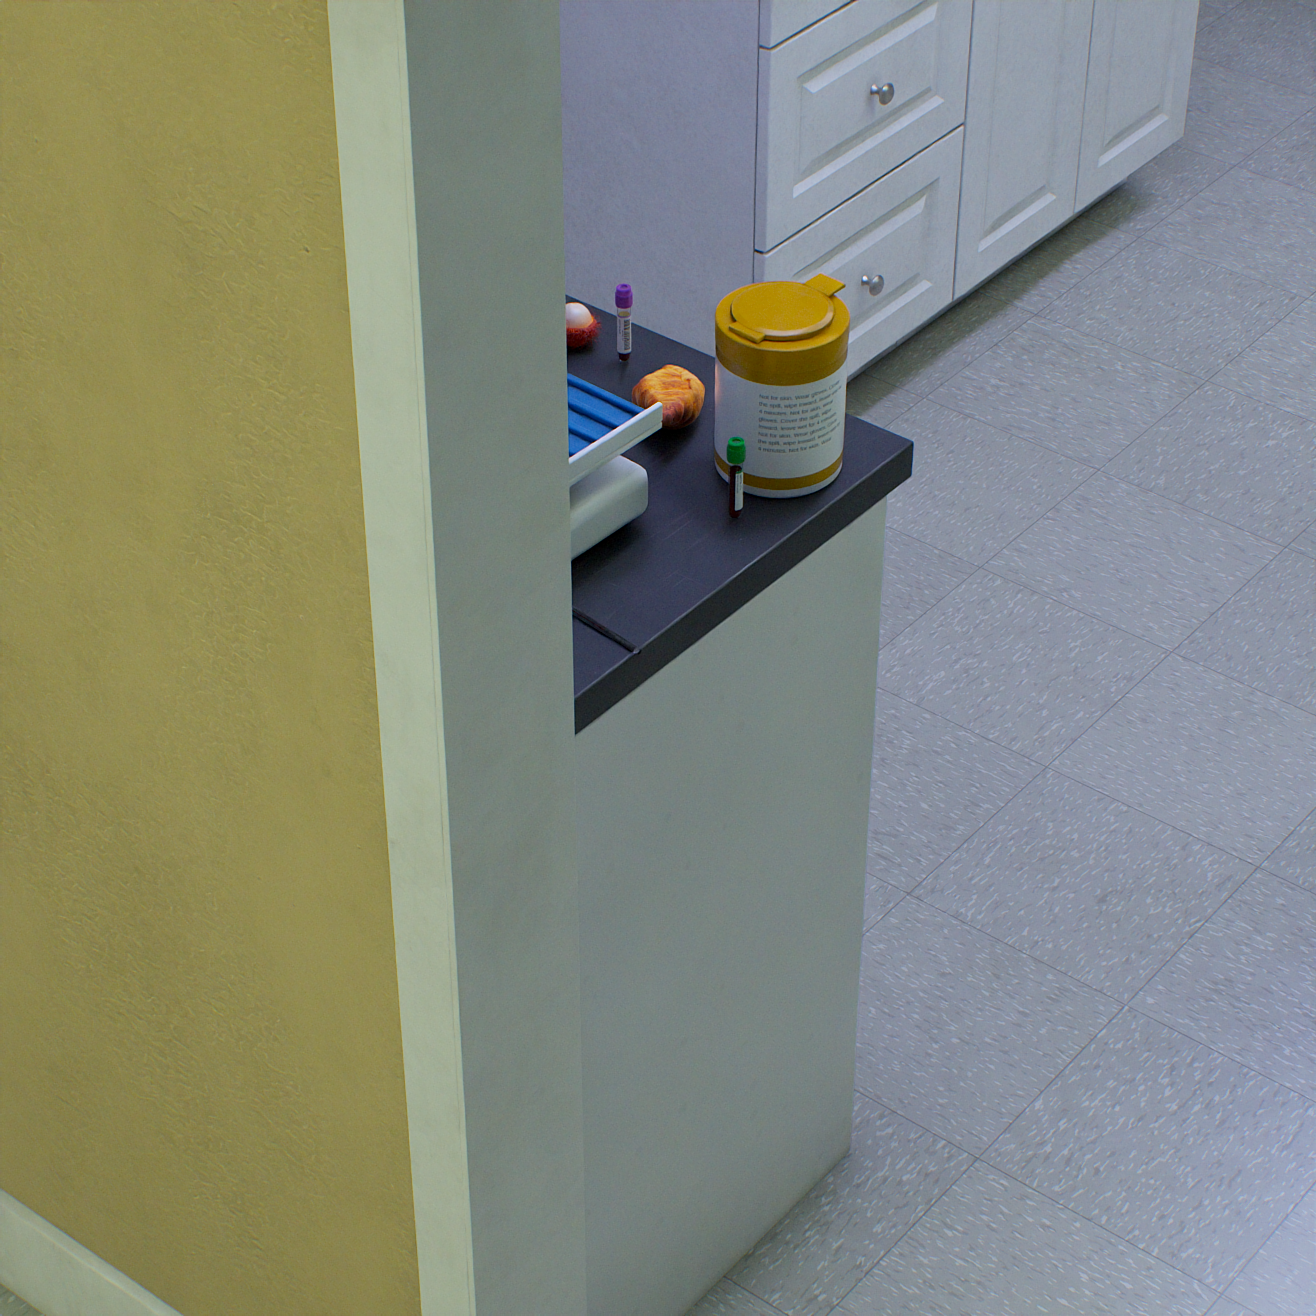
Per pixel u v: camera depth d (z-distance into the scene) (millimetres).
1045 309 4710
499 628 2170
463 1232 2498
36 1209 3049
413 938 2325
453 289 1969
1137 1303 3147
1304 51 5411
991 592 4126
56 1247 3029
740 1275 3175
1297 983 3524
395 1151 2529
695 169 4031
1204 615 4086
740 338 2621
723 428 2691
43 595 2450
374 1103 2512
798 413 2648
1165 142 4867
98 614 2410
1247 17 5518
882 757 3847
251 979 2541
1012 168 4488
